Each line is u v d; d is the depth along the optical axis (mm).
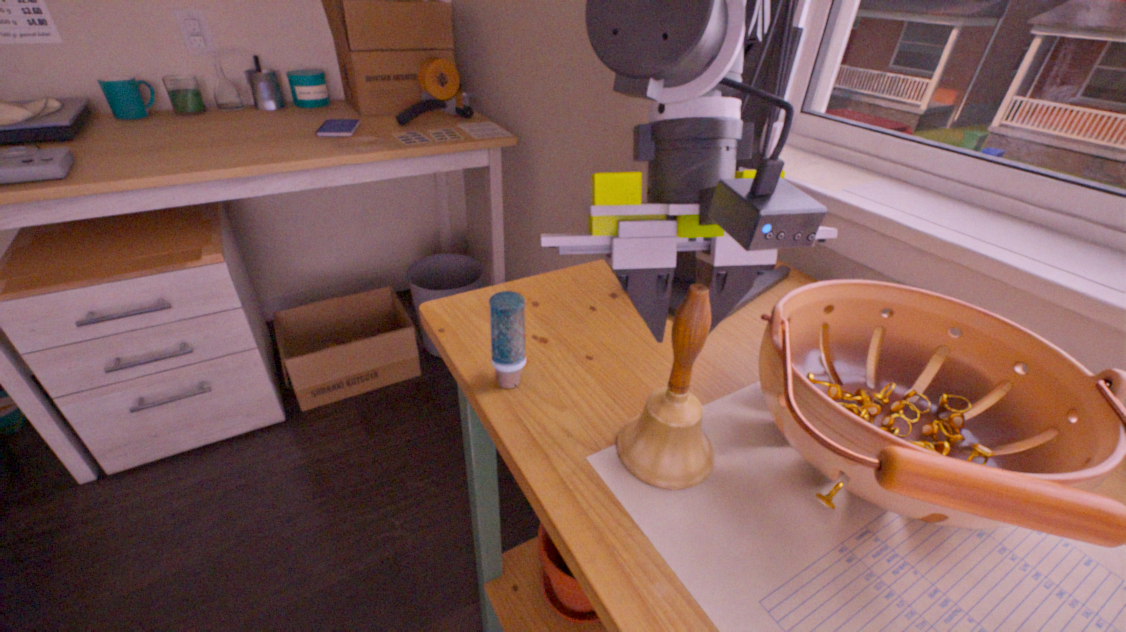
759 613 323
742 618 320
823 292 489
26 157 989
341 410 1555
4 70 1273
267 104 1492
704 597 330
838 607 328
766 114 512
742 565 349
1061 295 498
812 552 359
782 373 386
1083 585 347
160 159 1104
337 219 1869
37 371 1118
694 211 318
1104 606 336
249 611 1067
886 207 649
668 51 233
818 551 360
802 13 469
